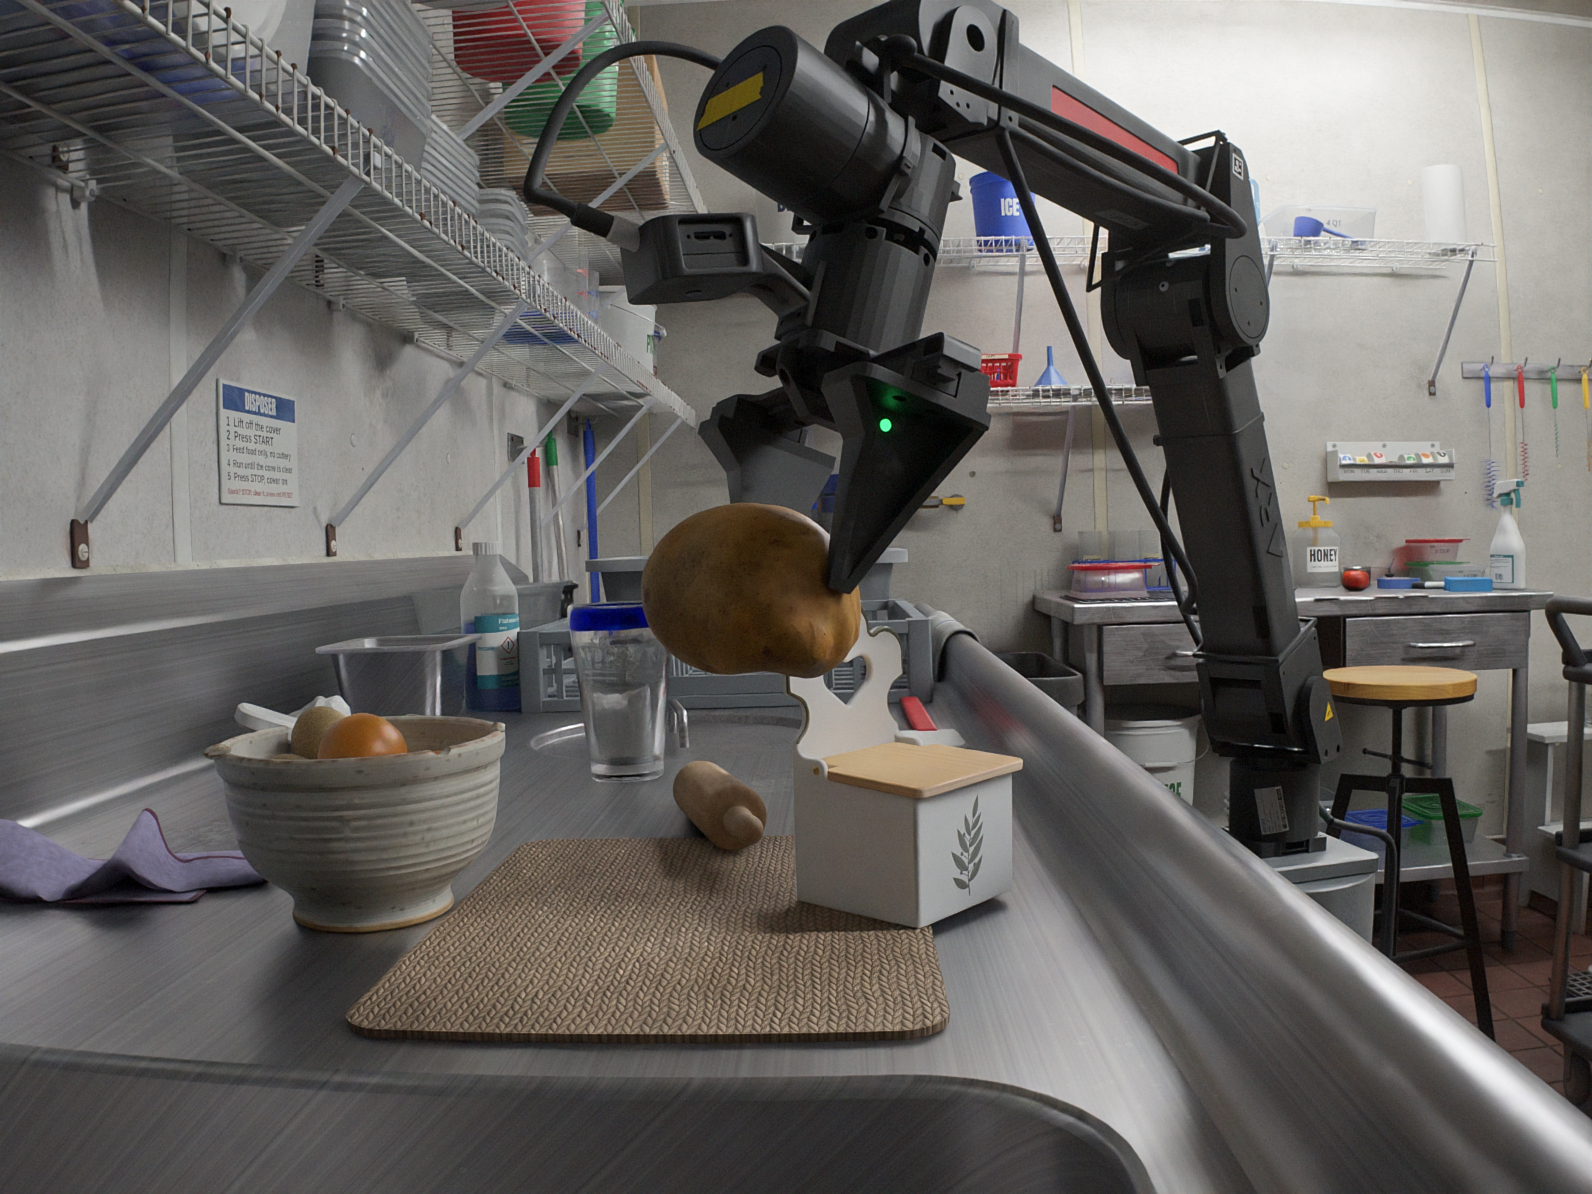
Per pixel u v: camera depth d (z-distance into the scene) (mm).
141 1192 447
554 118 459
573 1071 447
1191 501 722
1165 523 643
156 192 1133
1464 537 3168
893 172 483
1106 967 538
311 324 1528
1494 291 3124
